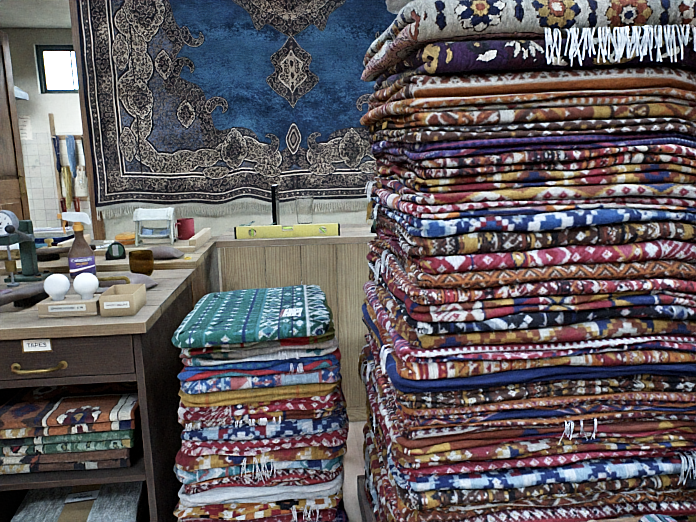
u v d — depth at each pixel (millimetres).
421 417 1139
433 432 1140
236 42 3501
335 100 3651
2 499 1511
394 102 1115
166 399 1531
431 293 1060
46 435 1369
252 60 3542
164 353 1527
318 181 3725
